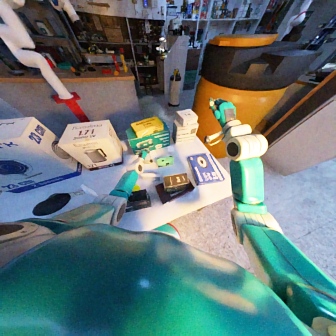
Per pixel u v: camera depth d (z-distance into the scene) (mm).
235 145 226
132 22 2625
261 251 157
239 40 803
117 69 1520
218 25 3216
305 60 776
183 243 87
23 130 403
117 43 2626
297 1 3592
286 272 130
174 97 2655
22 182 518
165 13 2560
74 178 610
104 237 75
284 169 1497
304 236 1105
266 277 135
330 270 978
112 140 558
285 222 1169
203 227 1109
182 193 523
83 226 88
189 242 1031
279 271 131
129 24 2630
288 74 822
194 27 2996
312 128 1189
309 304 101
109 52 2457
